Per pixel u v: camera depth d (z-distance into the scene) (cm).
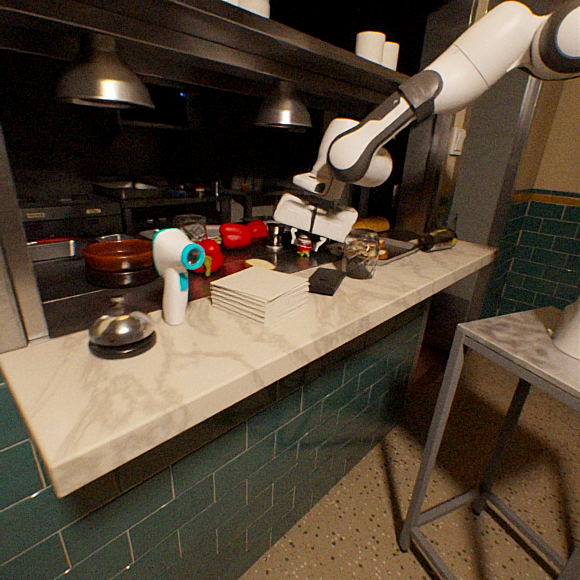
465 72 62.4
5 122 215.8
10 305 43.7
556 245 233.1
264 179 377.6
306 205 87.6
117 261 63.7
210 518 87.3
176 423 38.0
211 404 41.0
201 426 75.2
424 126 121.8
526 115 183.3
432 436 98.0
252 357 47.0
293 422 101.9
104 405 36.8
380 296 70.2
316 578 108.6
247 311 56.5
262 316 54.4
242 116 334.5
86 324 52.9
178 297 51.1
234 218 365.0
